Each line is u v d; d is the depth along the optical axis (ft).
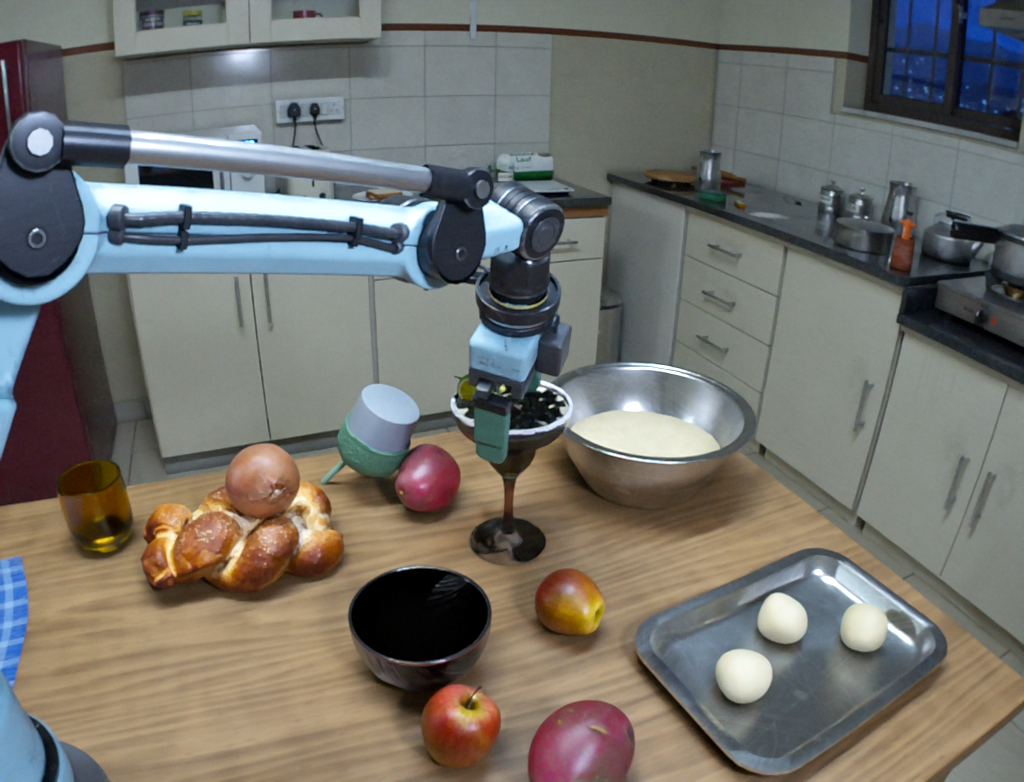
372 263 1.385
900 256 5.822
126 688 1.783
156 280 6.799
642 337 10.165
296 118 8.147
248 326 7.381
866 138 7.774
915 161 7.156
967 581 5.420
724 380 8.592
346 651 1.997
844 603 2.148
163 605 2.117
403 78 8.533
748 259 7.827
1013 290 5.300
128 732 1.642
